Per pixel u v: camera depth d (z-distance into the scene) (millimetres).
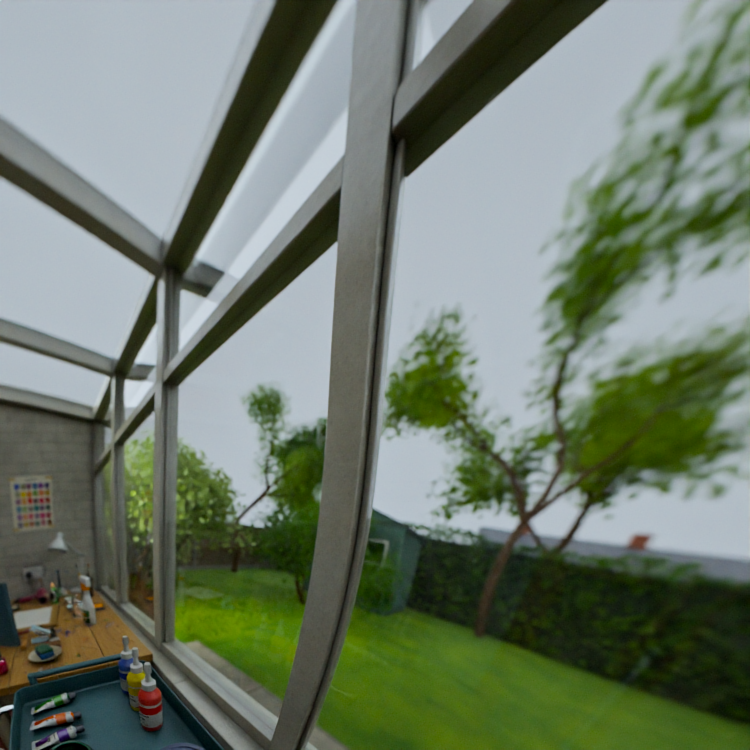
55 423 1234
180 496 3125
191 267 373
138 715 564
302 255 167
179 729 528
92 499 1626
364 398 190
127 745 478
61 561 1712
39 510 1465
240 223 247
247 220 239
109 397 1061
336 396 214
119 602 1443
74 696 585
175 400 580
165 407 580
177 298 411
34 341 614
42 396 1081
